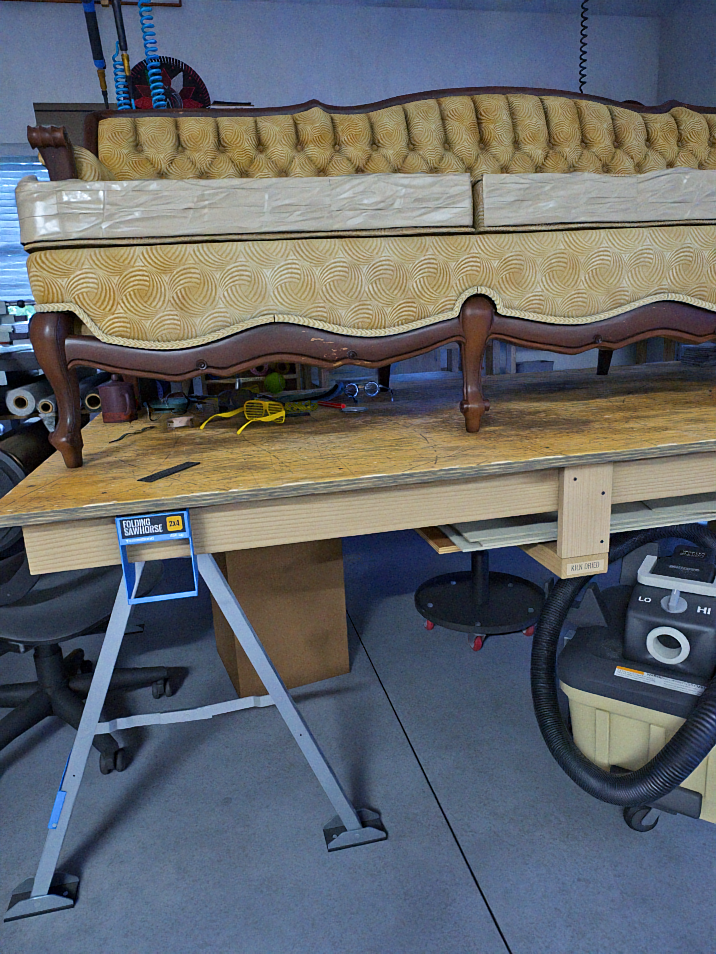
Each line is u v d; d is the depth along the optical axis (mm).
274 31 4379
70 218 1032
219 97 4402
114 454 1236
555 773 1365
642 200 1199
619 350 5476
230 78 4390
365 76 4564
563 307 1202
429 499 1048
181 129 1603
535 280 1181
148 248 1052
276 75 4444
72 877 1152
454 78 4691
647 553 1444
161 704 1689
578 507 1089
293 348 1124
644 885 1094
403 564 2530
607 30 4839
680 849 1162
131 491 955
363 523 1034
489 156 1716
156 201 1050
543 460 1025
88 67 4204
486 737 1491
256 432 1389
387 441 1218
